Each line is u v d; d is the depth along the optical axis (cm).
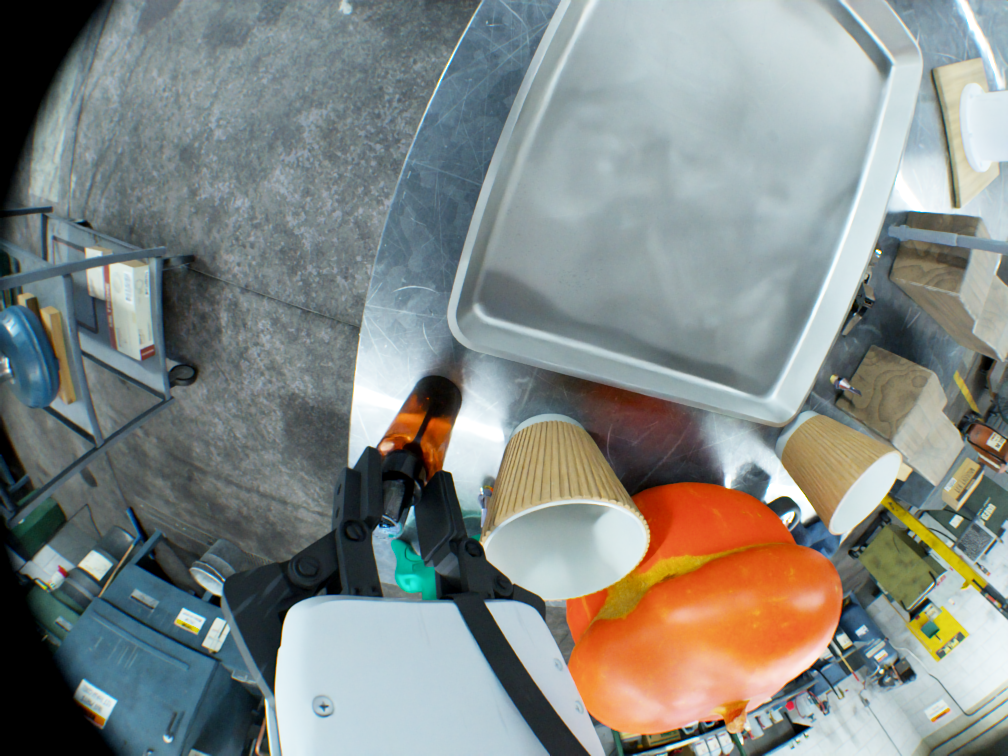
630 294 23.4
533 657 9.1
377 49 62.2
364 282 90.4
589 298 22.9
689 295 24.4
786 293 26.3
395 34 61.6
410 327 20.9
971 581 136.3
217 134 54.9
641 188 20.5
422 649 6.8
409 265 19.3
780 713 230.1
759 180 21.8
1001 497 218.9
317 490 114.1
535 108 16.7
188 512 99.5
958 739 139.3
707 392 26.8
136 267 45.6
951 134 22.4
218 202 64.1
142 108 36.2
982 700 146.2
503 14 13.9
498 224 19.4
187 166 54.3
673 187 20.9
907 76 17.6
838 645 283.0
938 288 22.9
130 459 78.7
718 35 16.6
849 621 333.3
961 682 183.4
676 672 15.3
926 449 33.5
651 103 18.2
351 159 74.6
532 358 20.2
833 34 17.2
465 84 15.5
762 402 30.0
